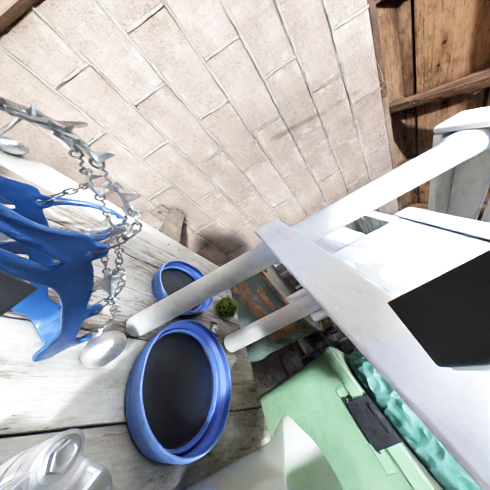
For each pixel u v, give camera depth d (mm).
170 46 676
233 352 384
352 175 1240
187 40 677
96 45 632
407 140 1293
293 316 356
